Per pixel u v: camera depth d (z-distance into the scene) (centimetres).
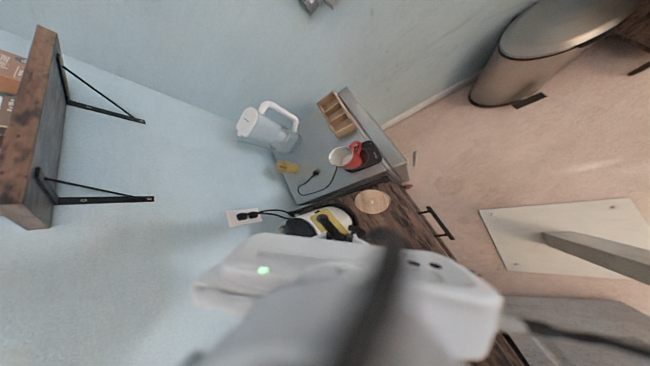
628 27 58.2
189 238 35.5
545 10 51.6
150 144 40.4
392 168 46.3
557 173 75.4
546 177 77.3
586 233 70.2
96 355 20.8
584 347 54.0
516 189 82.9
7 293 19.0
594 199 69.6
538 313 69.9
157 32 37.9
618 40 66.3
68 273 22.6
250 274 9.8
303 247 13.7
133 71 44.0
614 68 66.9
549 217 76.0
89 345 20.9
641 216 62.9
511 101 81.0
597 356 50.8
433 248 37.8
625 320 58.1
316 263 10.0
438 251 37.2
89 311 22.2
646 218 62.9
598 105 69.1
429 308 7.9
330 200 50.5
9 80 24.0
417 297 8.0
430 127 105.0
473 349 7.8
